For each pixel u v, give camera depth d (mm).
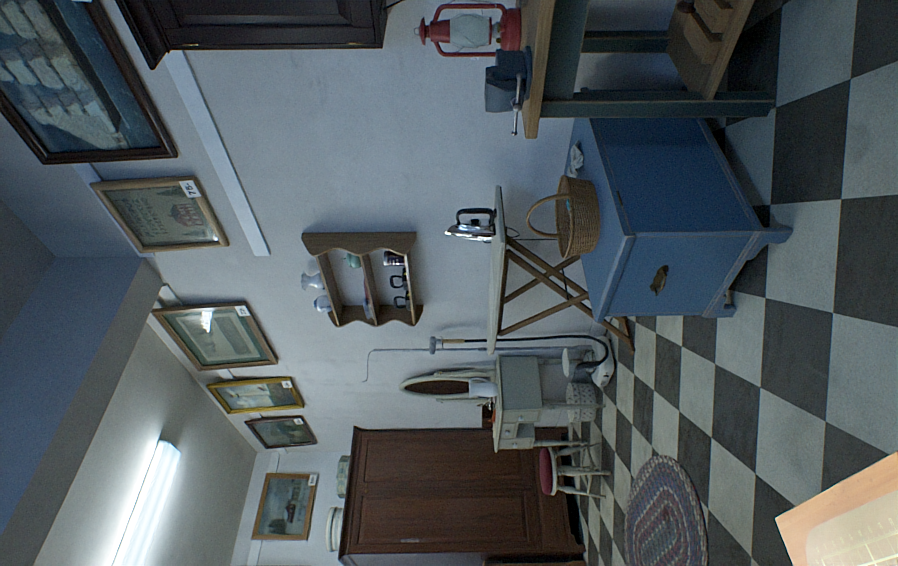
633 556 2978
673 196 1647
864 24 1274
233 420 4613
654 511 2651
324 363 3845
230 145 2322
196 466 4013
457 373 3808
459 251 2901
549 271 2671
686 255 1630
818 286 1437
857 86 1295
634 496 2953
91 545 2871
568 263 2738
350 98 2150
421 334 3555
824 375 1417
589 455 3560
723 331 1956
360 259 2705
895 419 1193
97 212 2628
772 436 1654
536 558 4321
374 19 1667
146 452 3373
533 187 2544
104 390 2550
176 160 2382
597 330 3525
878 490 321
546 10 1327
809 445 1481
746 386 1802
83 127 2192
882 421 1229
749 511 1790
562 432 4732
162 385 3565
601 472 3430
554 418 4672
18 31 1881
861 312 1286
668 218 1584
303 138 2300
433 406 4438
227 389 4027
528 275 3075
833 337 1382
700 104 1624
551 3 1313
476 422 4712
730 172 1711
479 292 3197
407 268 2768
